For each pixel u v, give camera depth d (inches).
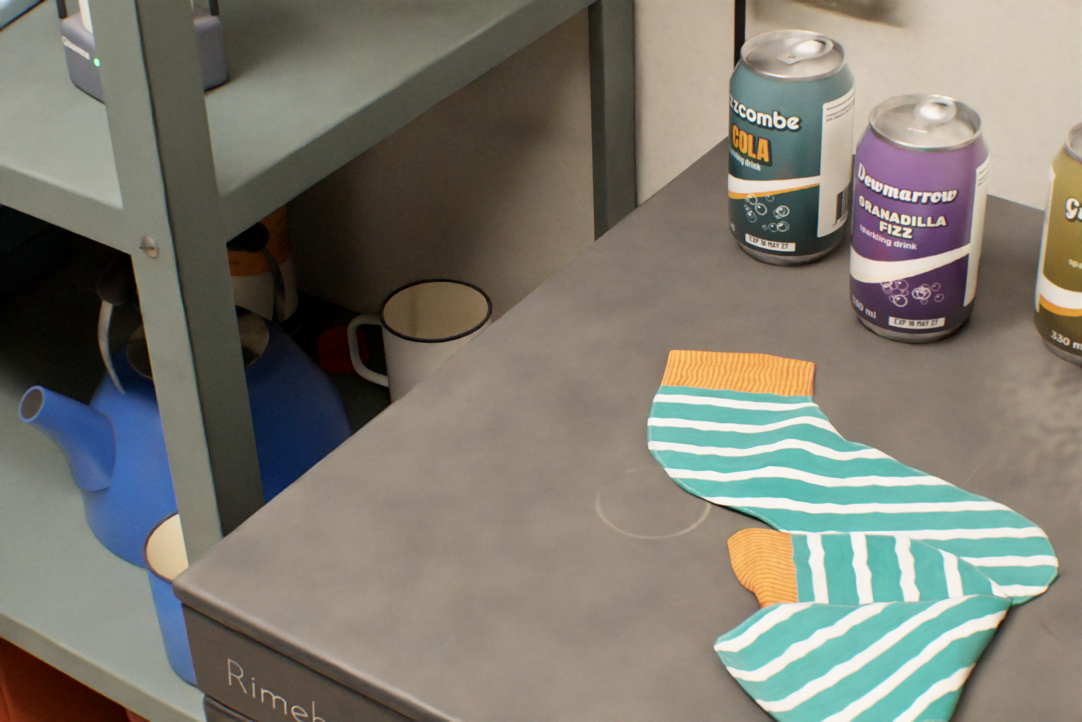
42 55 45.44
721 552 34.45
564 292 41.40
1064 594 33.20
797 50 40.50
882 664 31.69
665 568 34.16
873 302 39.01
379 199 60.87
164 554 49.48
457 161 58.02
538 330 40.28
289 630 33.18
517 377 38.96
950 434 36.96
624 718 31.24
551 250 57.59
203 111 38.38
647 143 53.38
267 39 45.60
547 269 58.08
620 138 52.24
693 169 45.45
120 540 52.98
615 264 42.23
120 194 39.94
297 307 61.99
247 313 53.97
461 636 32.93
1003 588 33.22
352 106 42.68
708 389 38.25
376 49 44.94
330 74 43.99
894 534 34.49
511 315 40.76
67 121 42.66
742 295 41.08
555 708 31.47
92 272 65.76
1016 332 39.64
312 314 63.19
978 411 37.52
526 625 33.10
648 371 38.97
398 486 36.27
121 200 39.73
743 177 40.96
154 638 50.95
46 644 51.32
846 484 35.67
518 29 46.81
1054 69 44.97
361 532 35.23
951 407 37.65
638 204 54.69
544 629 33.00
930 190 37.08
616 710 31.39
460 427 37.68
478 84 55.97
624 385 38.62
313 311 63.33
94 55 42.25
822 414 37.07
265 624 33.35
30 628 51.47
